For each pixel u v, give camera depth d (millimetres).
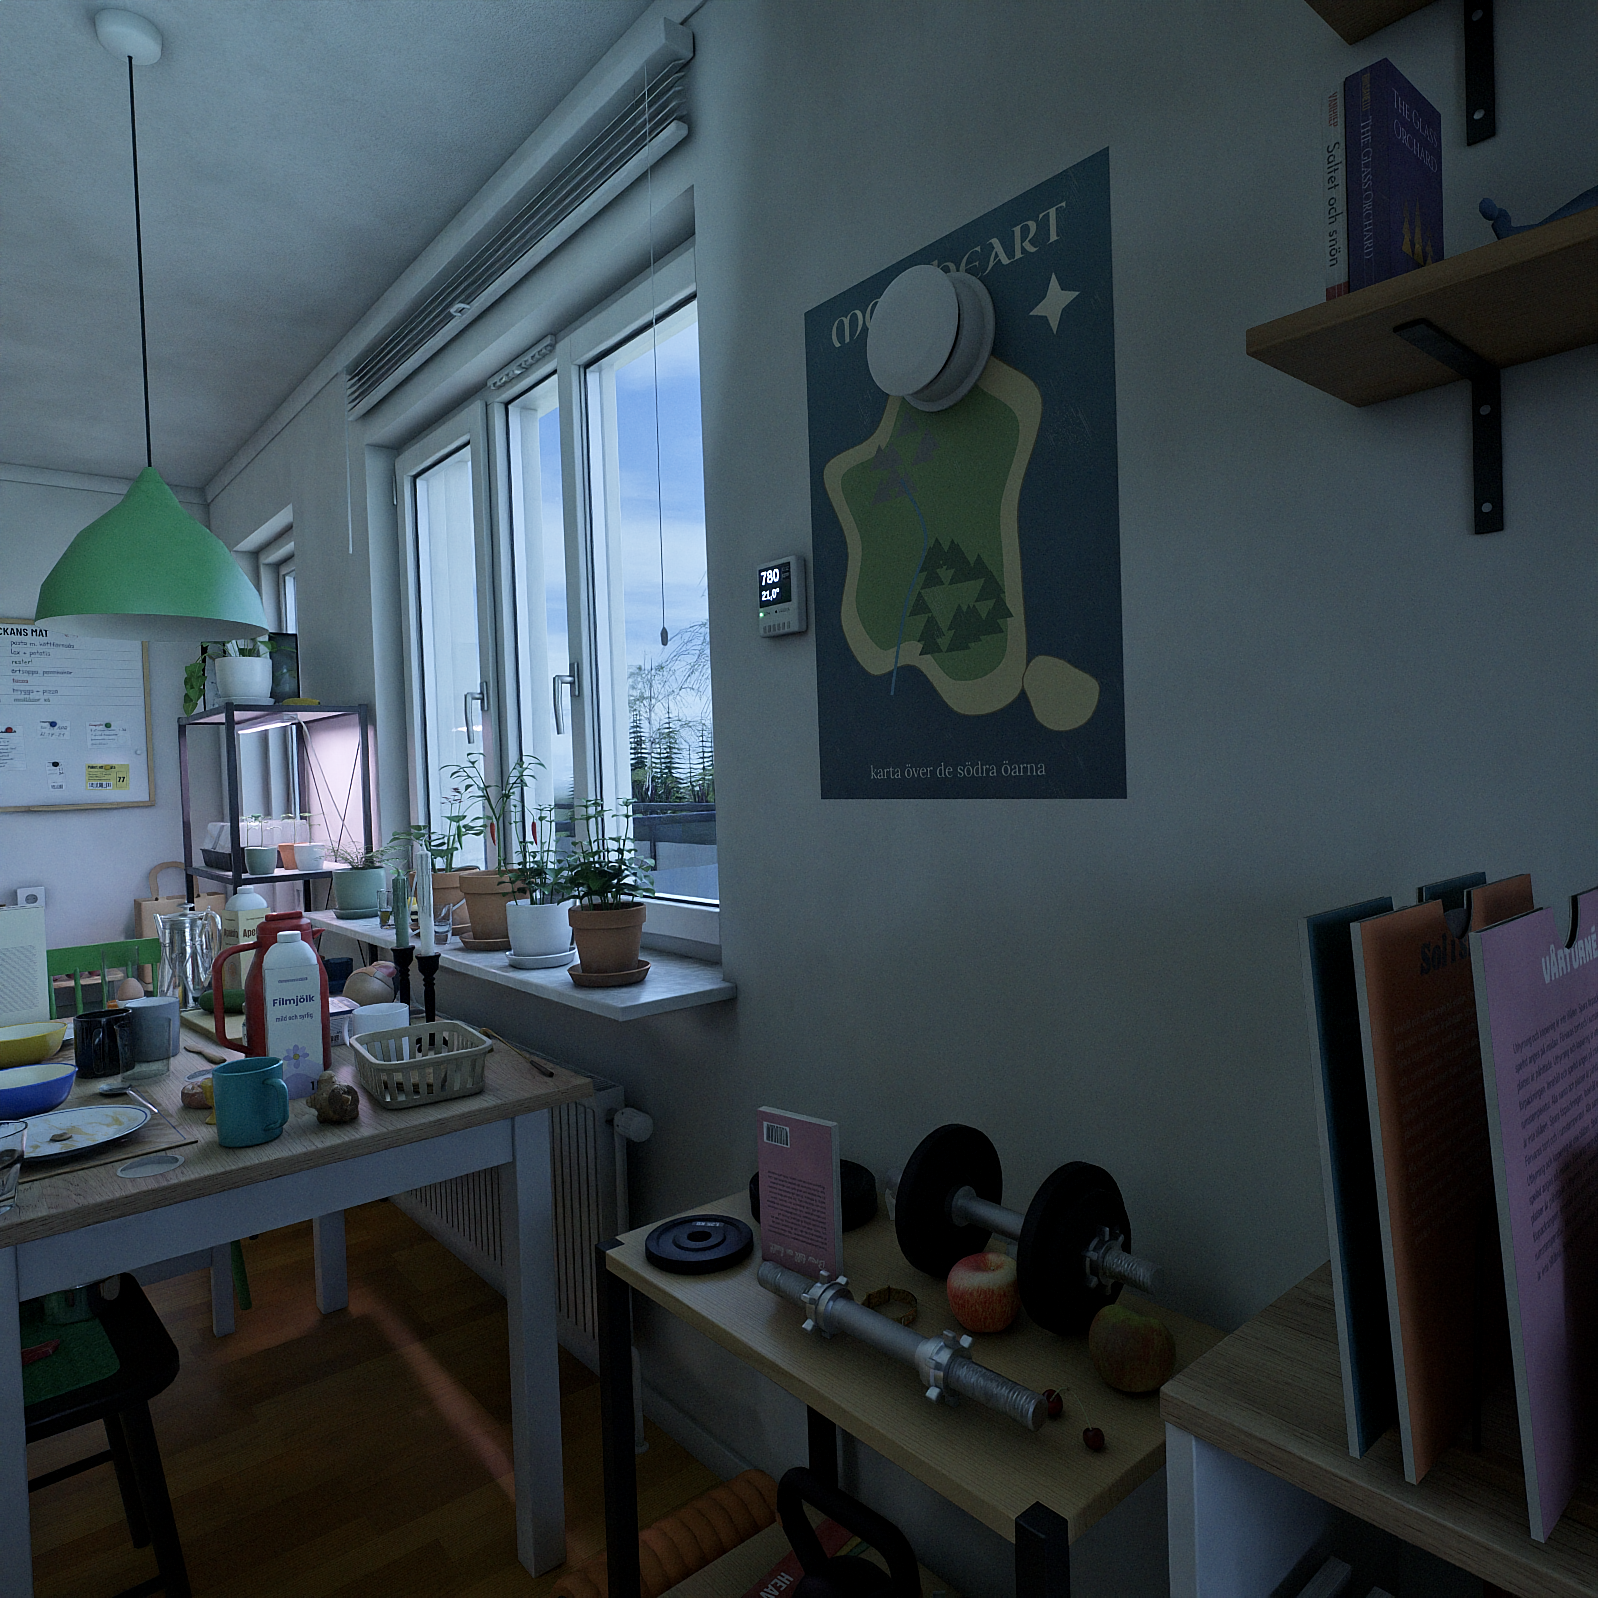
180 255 2482
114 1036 1677
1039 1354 1009
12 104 1920
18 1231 1116
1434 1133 640
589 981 1692
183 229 2368
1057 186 1167
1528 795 850
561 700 2166
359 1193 1401
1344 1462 623
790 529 1542
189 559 1677
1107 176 1118
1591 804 818
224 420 3600
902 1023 1406
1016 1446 874
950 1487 840
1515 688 854
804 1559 1218
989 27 1230
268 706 2795
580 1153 1911
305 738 3486
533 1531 1550
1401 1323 588
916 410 1341
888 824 1411
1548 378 828
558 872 1699
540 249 2012
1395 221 768
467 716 2507
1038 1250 999
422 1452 1859
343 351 2997
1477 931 560
